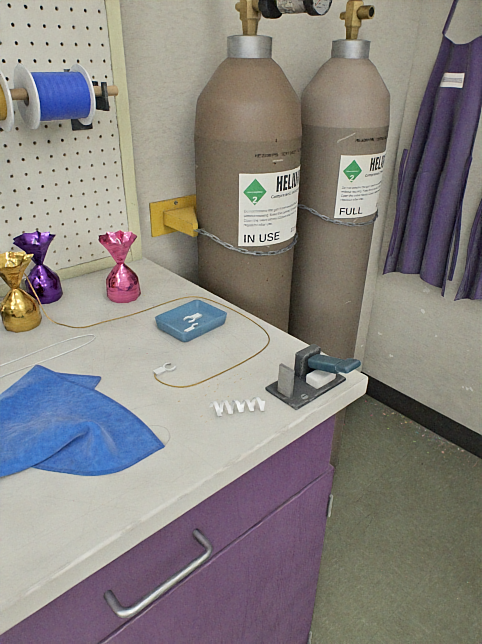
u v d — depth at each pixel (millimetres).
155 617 613
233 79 913
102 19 851
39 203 899
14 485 519
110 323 831
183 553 601
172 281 987
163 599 610
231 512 640
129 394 660
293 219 1066
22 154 848
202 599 676
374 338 2005
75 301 903
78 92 754
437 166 1549
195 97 1072
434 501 1628
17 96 723
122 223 1035
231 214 1002
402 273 1807
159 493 512
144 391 666
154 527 501
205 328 794
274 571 802
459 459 1799
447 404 1839
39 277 872
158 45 972
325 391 664
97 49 865
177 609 642
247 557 719
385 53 1436
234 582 721
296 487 739
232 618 763
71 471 534
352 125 1110
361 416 2006
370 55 1396
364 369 2101
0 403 610
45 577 429
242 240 1023
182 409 633
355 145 1131
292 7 829
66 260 977
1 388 668
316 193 1205
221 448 572
